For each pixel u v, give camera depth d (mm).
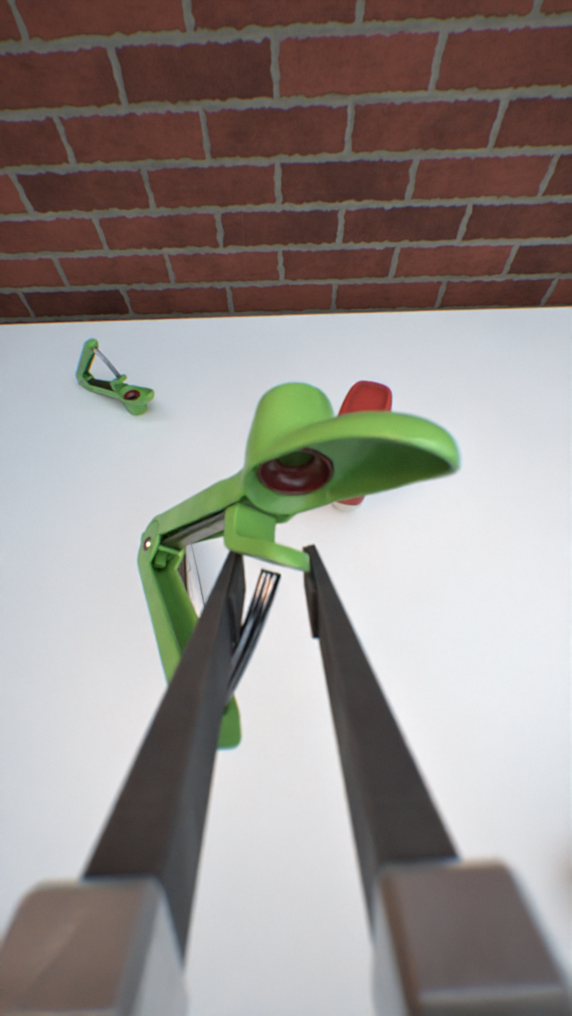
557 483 508
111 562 469
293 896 307
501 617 418
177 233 677
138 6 464
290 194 626
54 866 321
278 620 425
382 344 675
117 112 545
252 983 283
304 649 408
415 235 674
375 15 468
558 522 478
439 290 757
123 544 482
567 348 653
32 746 368
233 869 317
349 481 125
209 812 337
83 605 441
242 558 133
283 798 341
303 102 534
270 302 784
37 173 606
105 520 501
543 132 556
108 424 594
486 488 508
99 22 475
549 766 347
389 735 60
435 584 441
